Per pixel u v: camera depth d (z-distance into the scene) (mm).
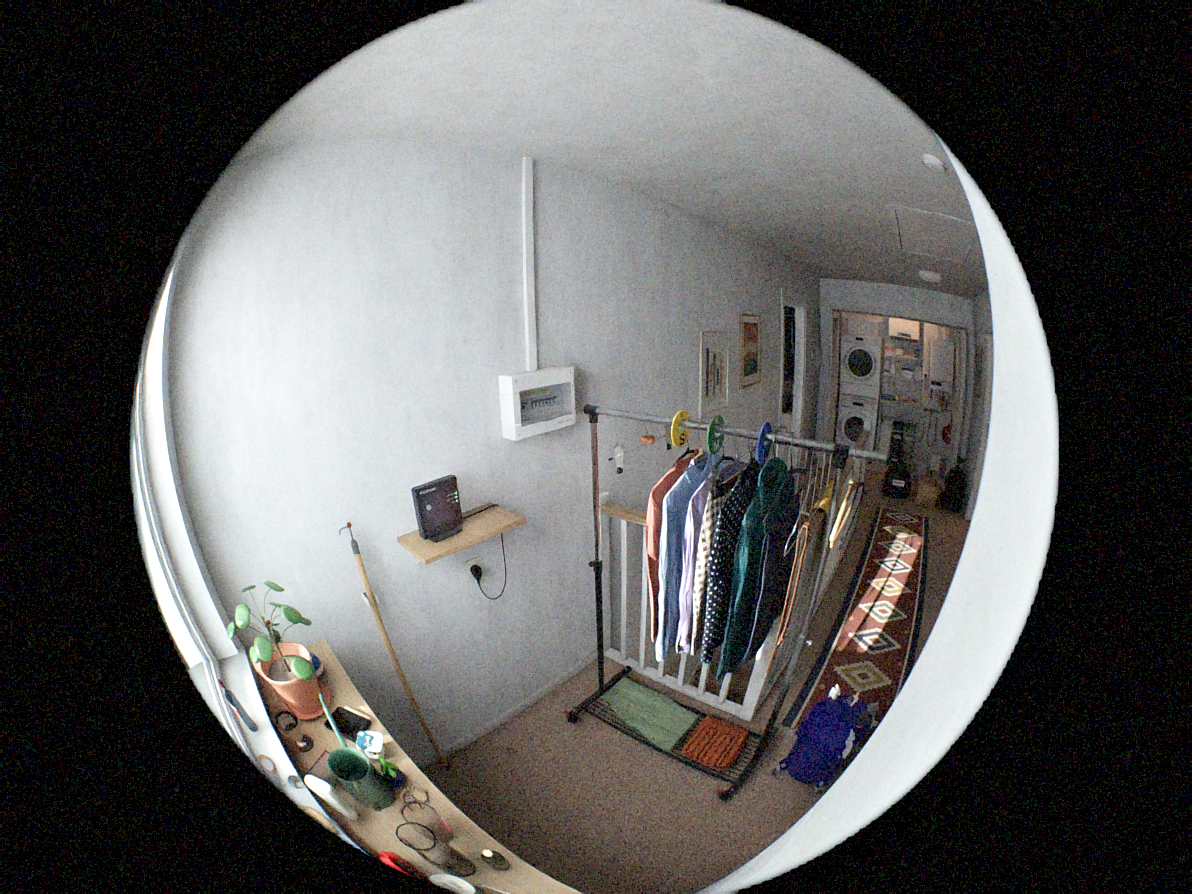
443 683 1537
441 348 1352
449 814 559
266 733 515
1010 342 132
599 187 1741
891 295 4316
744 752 1468
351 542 1171
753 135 1110
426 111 870
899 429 5014
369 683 1269
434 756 1502
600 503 2069
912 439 4897
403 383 1271
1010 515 120
